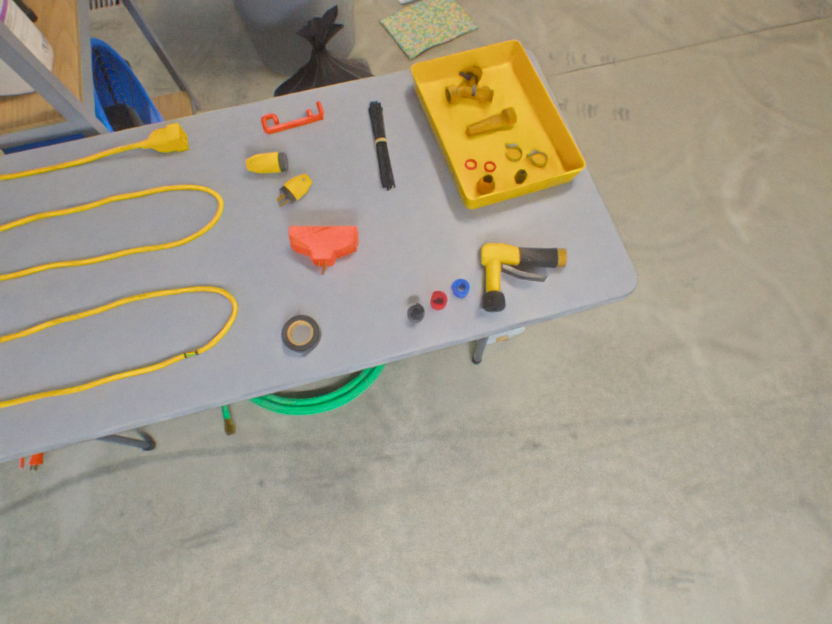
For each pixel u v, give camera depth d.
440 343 0.773
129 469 1.397
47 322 0.775
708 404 1.460
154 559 1.319
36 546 1.329
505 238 0.834
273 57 1.789
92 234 0.837
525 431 1.435
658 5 2.014
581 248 0.828
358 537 1.338
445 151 0.841
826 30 1.968
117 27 1.973
